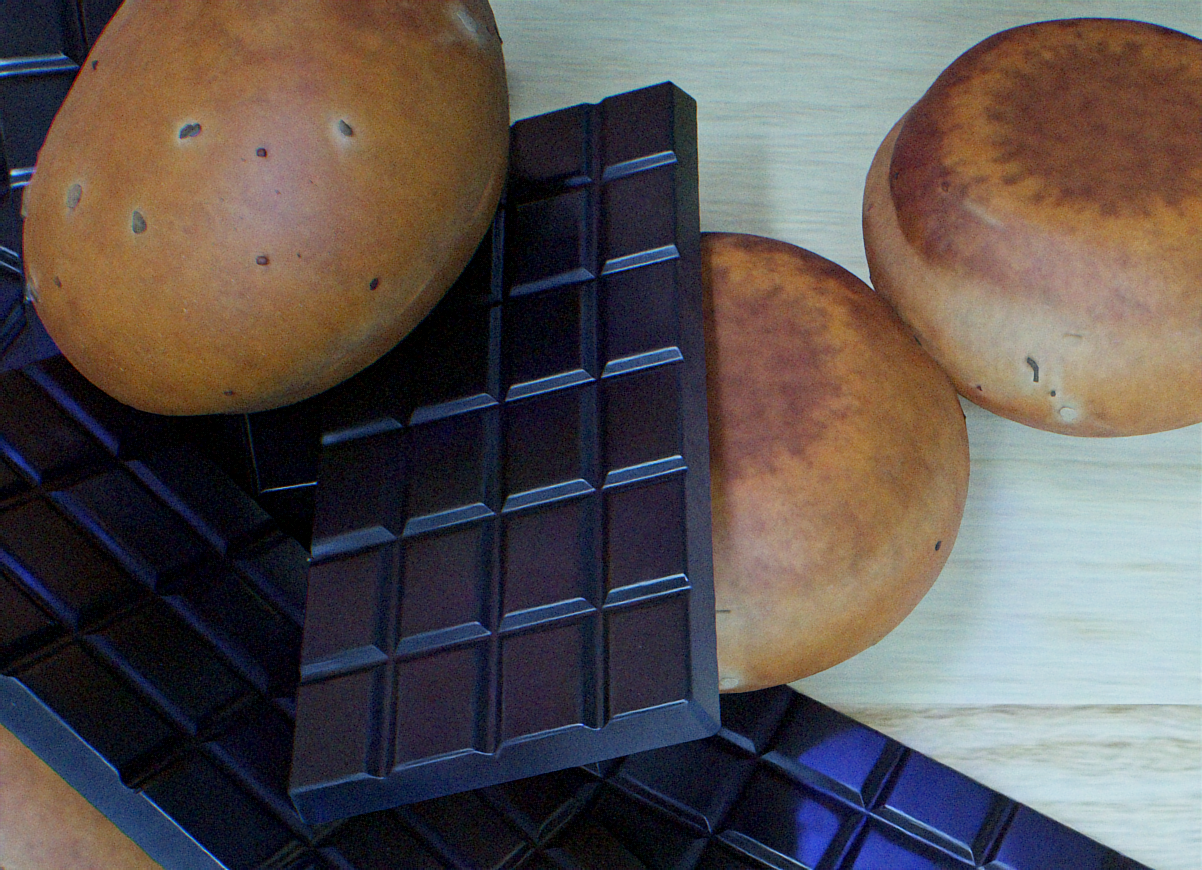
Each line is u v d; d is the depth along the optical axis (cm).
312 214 29.7
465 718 30.0
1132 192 36.1
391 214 30.4
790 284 35.8
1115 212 35.9
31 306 36.2
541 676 30.1
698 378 33.3
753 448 34.0
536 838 34.2
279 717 31.7
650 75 43.2
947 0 44.4
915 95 43.5
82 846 29.5
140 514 32.3
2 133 37.0
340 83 29.7
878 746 37.6
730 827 36.9
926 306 36.9
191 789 29.5
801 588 34.0
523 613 30.8
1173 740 38.8
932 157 36.8
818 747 37.5
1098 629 39.5
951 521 36.4
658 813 37.1
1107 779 38.4
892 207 37.7
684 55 43.5
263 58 29.6
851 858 36.9
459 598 31.2
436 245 31.4
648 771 37.2
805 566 33.9
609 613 30.5
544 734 29.6
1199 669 39.3
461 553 31.7
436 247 31.5
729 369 34.7
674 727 29.6
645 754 37.3
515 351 33.8
